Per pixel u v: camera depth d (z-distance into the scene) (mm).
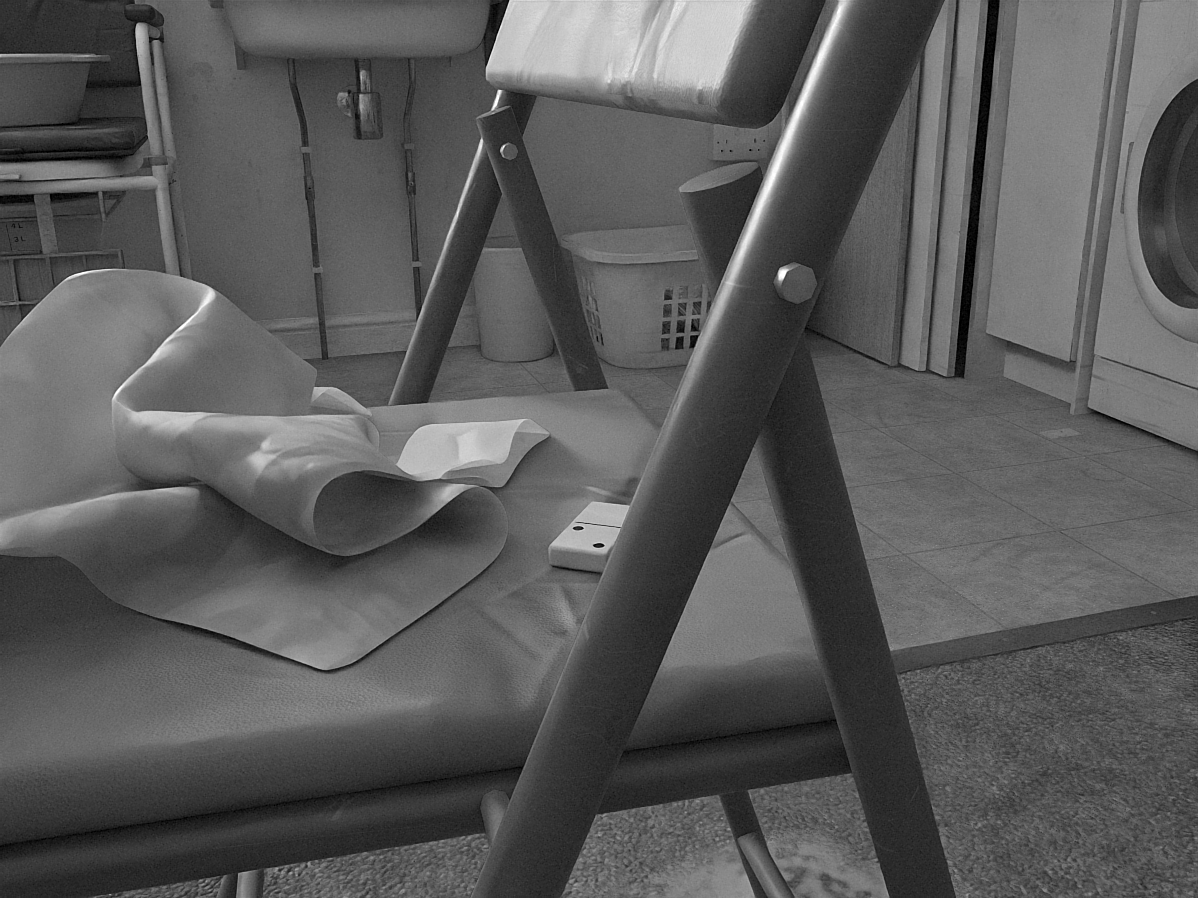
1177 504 1710
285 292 2556
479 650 365
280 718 329
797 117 250
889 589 1449
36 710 334
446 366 2523
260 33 2028
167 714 331
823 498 300
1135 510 1689
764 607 391
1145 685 1226
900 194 2337
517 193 626
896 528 1635
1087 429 2053
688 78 284
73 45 2180
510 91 580
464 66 2524
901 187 2331
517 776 341
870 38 240
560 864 287
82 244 2008
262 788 321
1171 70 1853
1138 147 1859
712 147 2728
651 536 267
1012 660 1280
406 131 2493
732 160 2783
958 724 1159
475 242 652
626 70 341
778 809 1032
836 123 244
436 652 364
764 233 252
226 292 2517
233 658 362
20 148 1793
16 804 306
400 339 2653
